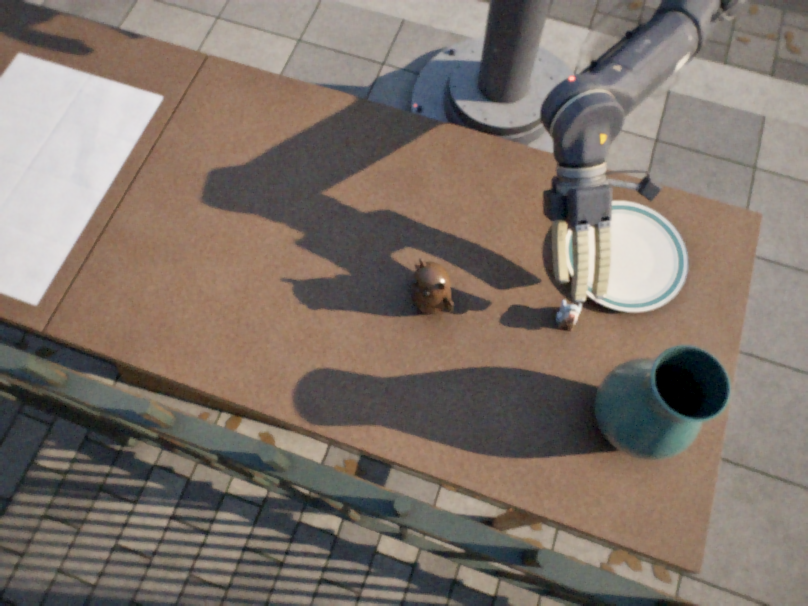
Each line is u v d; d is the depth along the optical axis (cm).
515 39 161.4
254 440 55.3
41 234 102.3
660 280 97.3
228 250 100.9
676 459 88.2
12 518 156.8
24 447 163.1
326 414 91.1
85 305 97.7
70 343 96.5
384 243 101.1
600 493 86.7
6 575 152.0
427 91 197.7
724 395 69.6
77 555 153.5
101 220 103.1
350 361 93.9
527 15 154.2
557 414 90.7
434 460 88.5
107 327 96.3
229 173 106.2
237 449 55.0
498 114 182.8
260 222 102.7
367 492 53.6
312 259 100.2
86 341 95.5
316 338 95.3
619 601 50.3
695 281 98.1
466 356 94.0
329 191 104.7
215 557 153.0
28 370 52.4
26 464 161.5
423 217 102.7
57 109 111.4
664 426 73.7
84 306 97.6
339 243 101.1
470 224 102.2
